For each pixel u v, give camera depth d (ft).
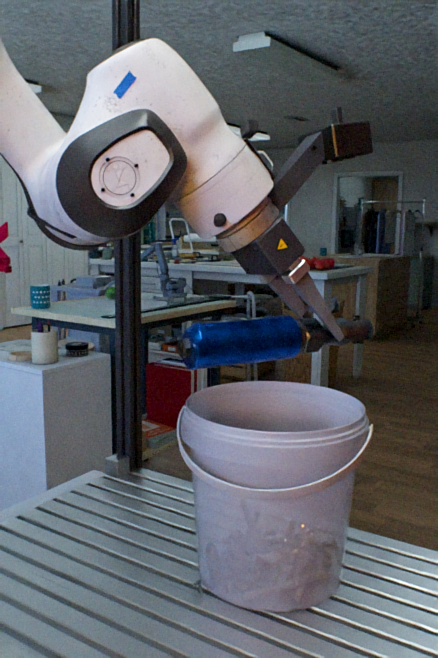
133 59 1.691
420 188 31.538
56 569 2.350
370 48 15.195
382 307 22.797
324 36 14.283
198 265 16.533
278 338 2.001
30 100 1.924
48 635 1.965
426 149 31.121
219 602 2.155
